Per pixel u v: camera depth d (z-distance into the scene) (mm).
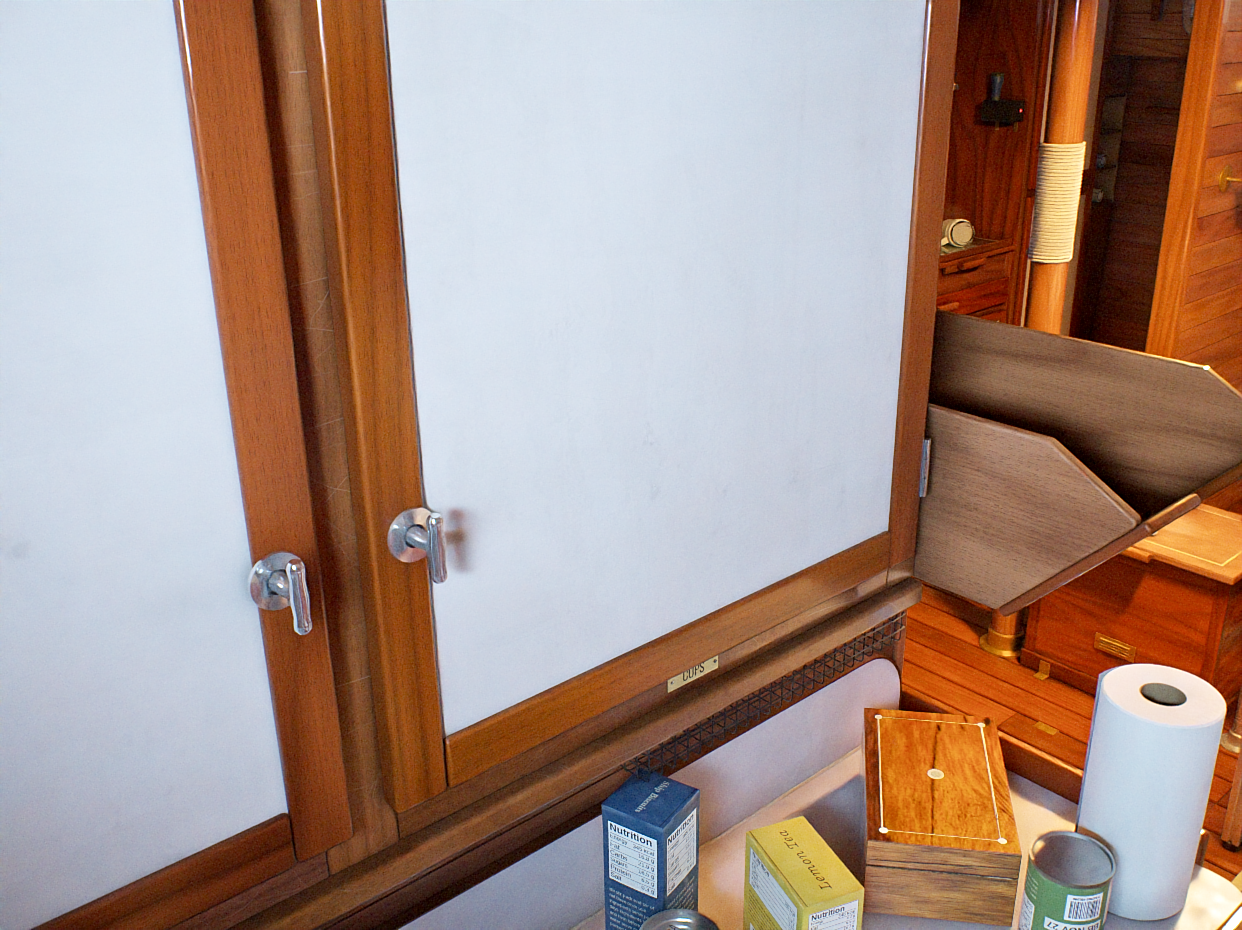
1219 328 3863
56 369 518
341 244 589
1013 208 4670
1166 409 1151
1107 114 5068
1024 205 4688
